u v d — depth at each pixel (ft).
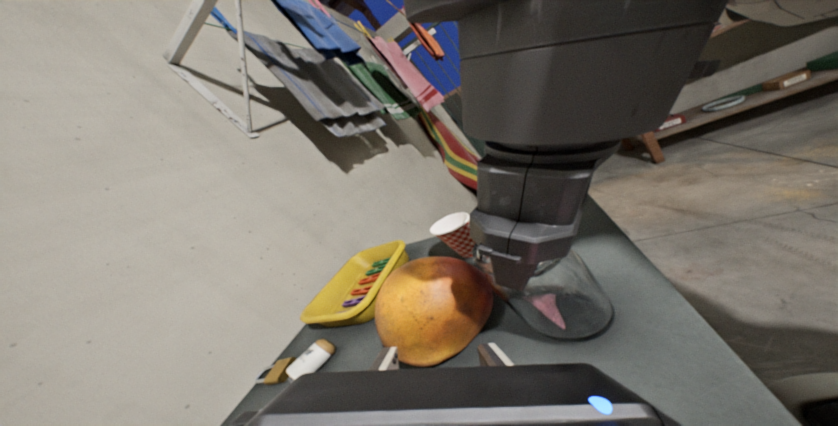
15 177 1.064
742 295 2.693
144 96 1.612
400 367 0.948
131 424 0.980
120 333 1.069
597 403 0.191
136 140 1.459
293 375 1.083
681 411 0.505
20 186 1.062
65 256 1.060
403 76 3.349
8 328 0.888
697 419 0.486
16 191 1.048
